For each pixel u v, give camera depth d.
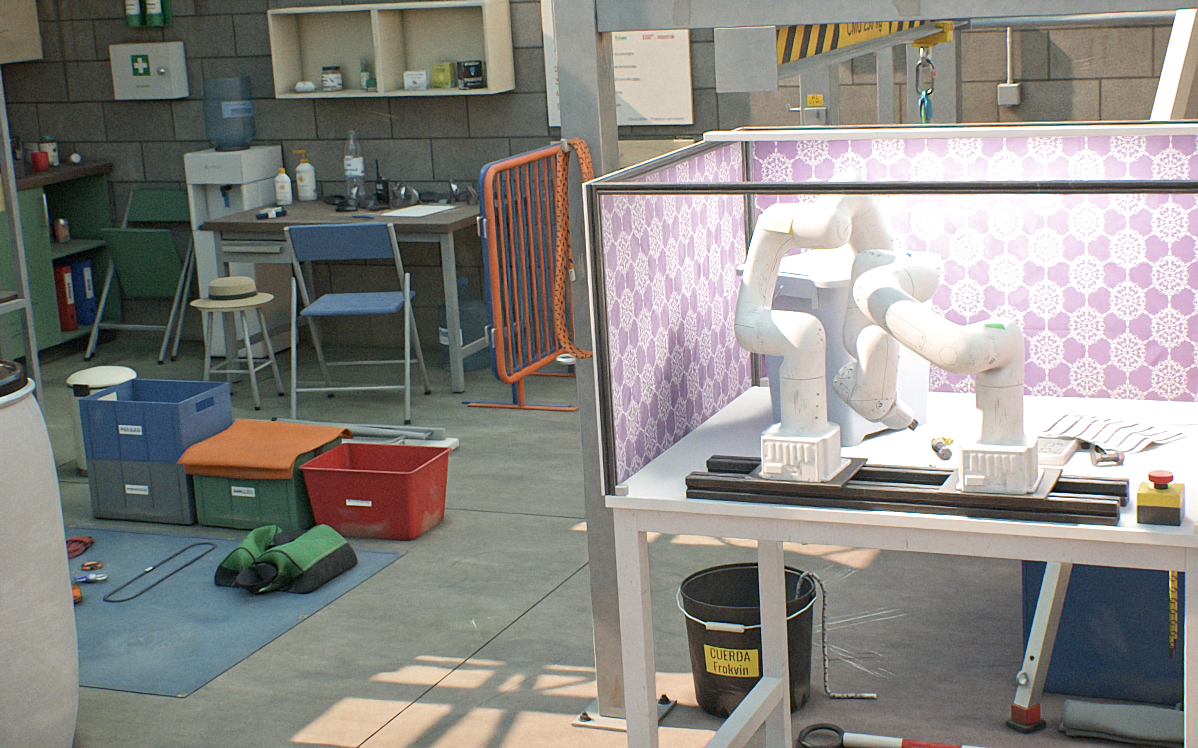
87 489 6.988
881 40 5.167
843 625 5.218
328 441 6.387
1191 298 3.834
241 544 5.814
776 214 3.400
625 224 3.518
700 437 3.824
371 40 8.789
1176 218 3.810
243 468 6.286
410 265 8.995
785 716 4.336
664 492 3.467
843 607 5.353
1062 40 7.620
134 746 4.696
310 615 5.529
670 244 3.733
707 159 3.910
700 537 6.033
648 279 3.632
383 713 4.803
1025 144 3.890
